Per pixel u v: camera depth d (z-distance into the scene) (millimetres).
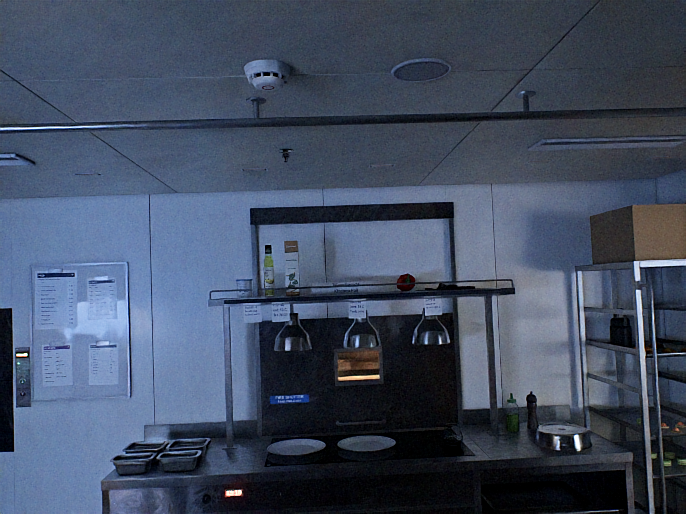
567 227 3131
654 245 2593
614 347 2742
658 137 2186
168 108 1644
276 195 3067
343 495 2411
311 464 2467
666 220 2601
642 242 2591
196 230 3038
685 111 1646
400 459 2487
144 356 2996
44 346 2962
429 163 2533
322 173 2661
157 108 1640
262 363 2995
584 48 1331
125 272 2996
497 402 3069
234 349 3019
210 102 1607
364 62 1363
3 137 1871
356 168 2578
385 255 3078
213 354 3012
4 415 3055
